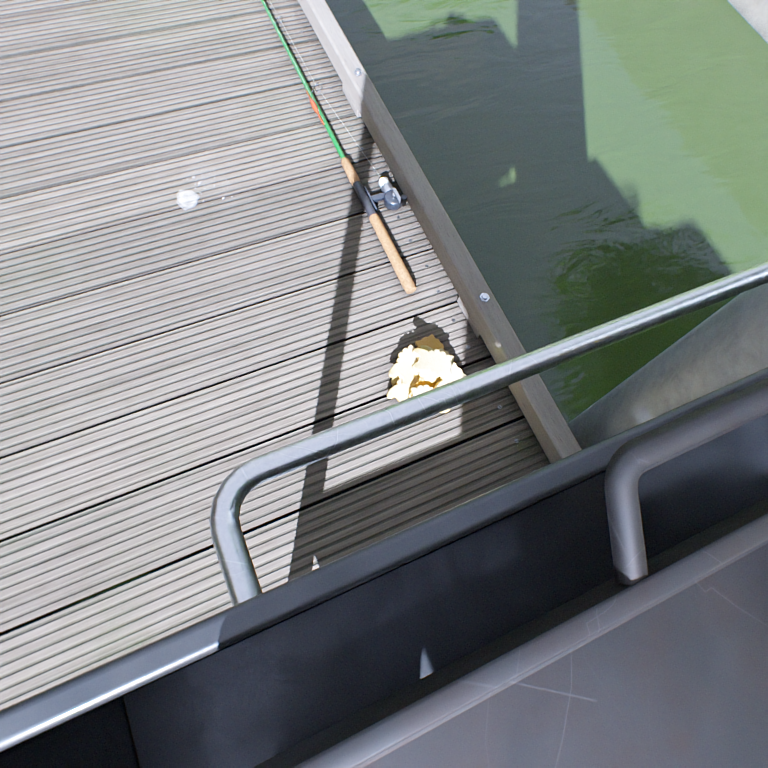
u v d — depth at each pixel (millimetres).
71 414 947
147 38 1322
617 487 144
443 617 251
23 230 1080
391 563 163
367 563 162
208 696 230
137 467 923
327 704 233
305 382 1014
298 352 1037
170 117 1232
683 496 286
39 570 847
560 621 137
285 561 889
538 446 1012
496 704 143
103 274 1060
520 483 177
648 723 145
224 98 1271
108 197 1131
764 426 307
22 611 823
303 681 235
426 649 245
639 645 153
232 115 1253
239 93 1282
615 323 258
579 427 1066
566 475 179
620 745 143
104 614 833
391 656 243
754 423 307
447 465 980
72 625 823
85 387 968
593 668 149
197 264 1090
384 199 1178
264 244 1124
